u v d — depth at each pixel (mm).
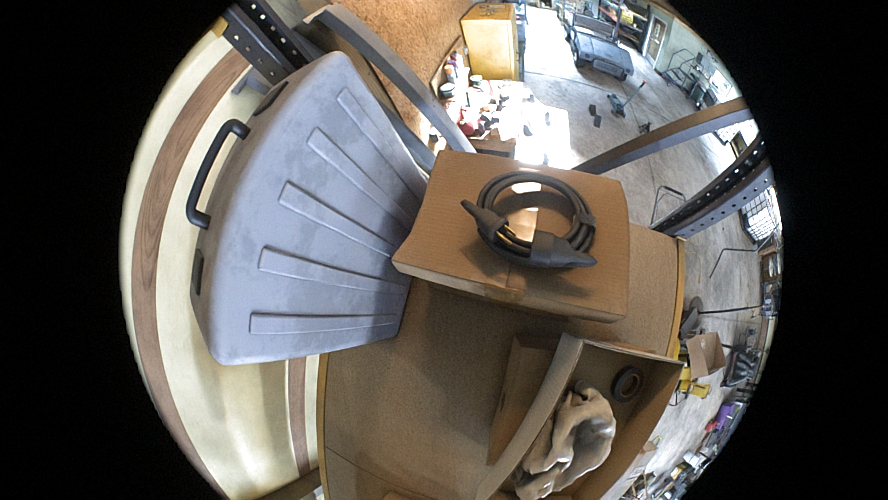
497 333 492
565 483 161
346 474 457
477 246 303
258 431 462
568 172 328
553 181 290
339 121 211
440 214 353
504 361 473
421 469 432
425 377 502
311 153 190
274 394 636
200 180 105
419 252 312
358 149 262
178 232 234
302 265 214
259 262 156
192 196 100
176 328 207
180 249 248
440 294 541
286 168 165
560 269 251
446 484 403
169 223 190
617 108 2268
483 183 365
